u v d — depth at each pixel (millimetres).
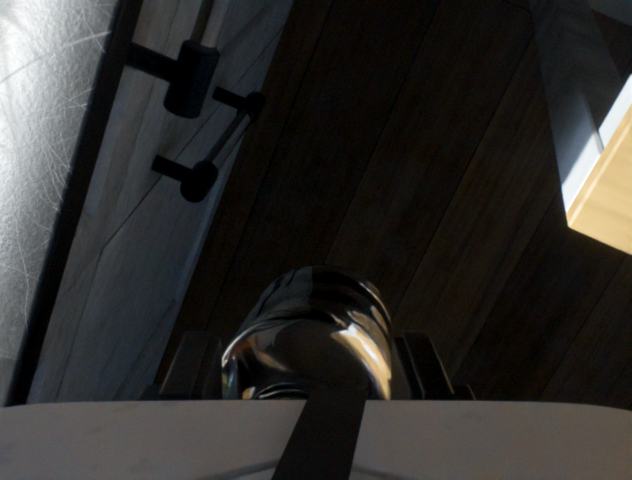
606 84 618
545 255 1350
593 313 1375
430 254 1379
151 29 502
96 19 343
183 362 176
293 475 93
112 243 644
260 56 1051
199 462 104
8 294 401
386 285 1412
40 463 105
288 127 1333
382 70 1277
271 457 105
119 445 109
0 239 390
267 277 1440
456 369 1453
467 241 1361
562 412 120
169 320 1279
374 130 1314
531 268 1362
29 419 118
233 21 811
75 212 399
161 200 779
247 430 113
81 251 558
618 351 1394
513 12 1217
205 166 675
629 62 1218
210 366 178
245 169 1371
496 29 1229
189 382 165
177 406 121
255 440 110
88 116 361
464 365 1448
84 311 648
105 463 105
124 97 516
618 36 1207
